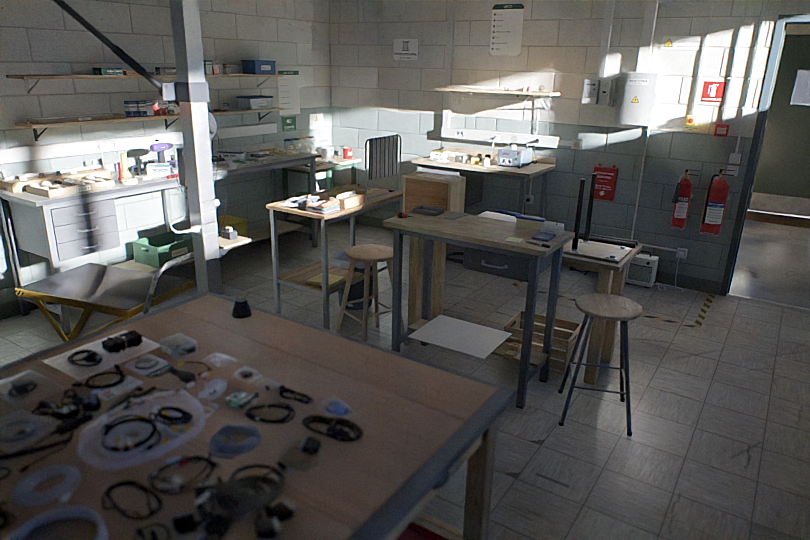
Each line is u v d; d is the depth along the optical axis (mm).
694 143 4710
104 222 4001
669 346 3976
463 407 1835
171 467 1536
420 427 1729
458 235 3108
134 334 2175
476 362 3703
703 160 4707
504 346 3497
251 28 5437
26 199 3639
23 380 1867
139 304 2820
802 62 7165
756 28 4297
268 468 1535
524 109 5385
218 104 5305
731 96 4490
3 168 3962
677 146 4781
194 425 1714
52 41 4060
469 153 5582
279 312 4118
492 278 5158
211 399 1844
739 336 4150
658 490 2620
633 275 5066
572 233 3182
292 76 5978
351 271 3785
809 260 5853
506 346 3498
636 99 4744
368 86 6226
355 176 6508
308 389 1915
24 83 3966
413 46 5816
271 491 1446
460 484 2628
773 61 4287
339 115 6534
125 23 4456
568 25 4991
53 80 4114
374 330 4109
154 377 1964
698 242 4884
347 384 1949
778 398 3377
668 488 2634
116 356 2095
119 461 1554
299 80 6074
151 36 4647
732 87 4471
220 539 1286
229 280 4967
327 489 1471
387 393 1902
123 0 4408
